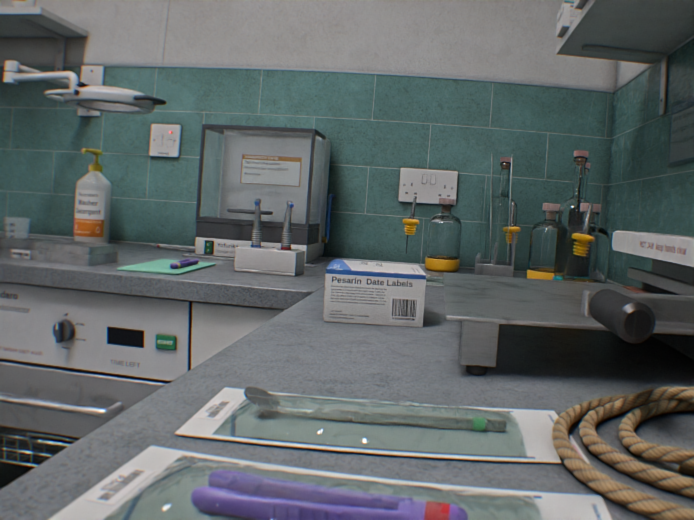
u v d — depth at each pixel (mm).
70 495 229
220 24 1495
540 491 280
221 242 1286
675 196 1044
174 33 1497
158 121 1503
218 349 934
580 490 283
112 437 295
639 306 355
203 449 296
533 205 1503
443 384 458
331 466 292
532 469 306
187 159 1508
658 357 600
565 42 1107
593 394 454
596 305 406
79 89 1060
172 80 1497
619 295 389
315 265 1272
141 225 1518
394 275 678
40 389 942
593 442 328
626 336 356
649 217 1175
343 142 1501
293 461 294
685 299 429
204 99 1499
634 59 1171
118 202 1516
